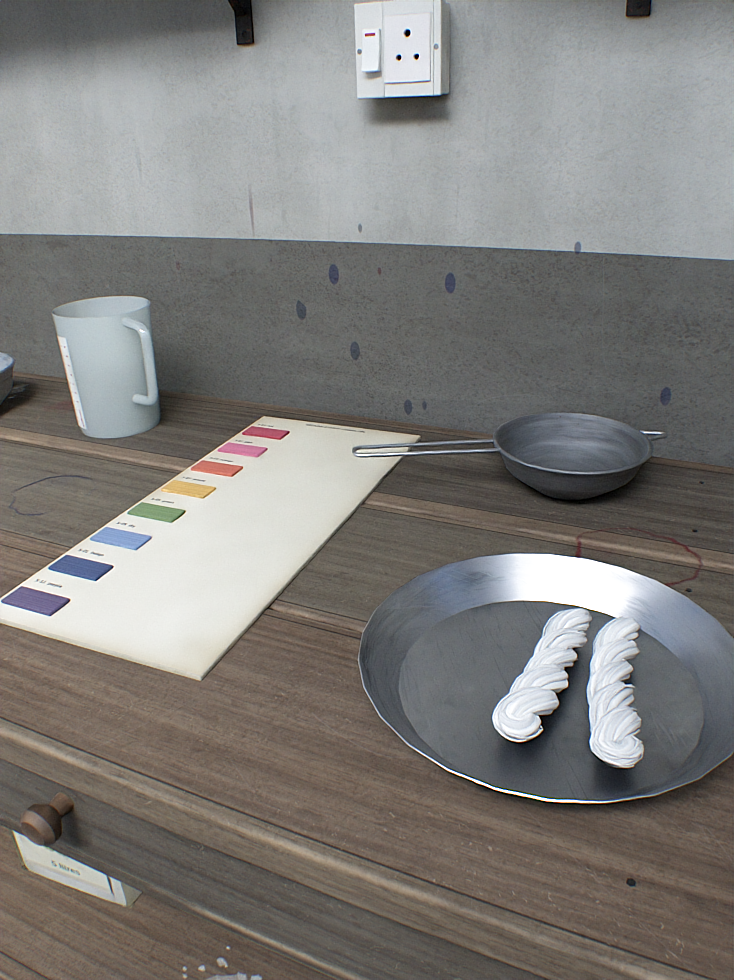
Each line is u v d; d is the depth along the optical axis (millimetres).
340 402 1014
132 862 546
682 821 410
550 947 352
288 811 427
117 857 553
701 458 845
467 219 847
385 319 939
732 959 339
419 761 458
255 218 956
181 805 434
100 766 461
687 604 548
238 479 813
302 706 504
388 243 897
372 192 880
